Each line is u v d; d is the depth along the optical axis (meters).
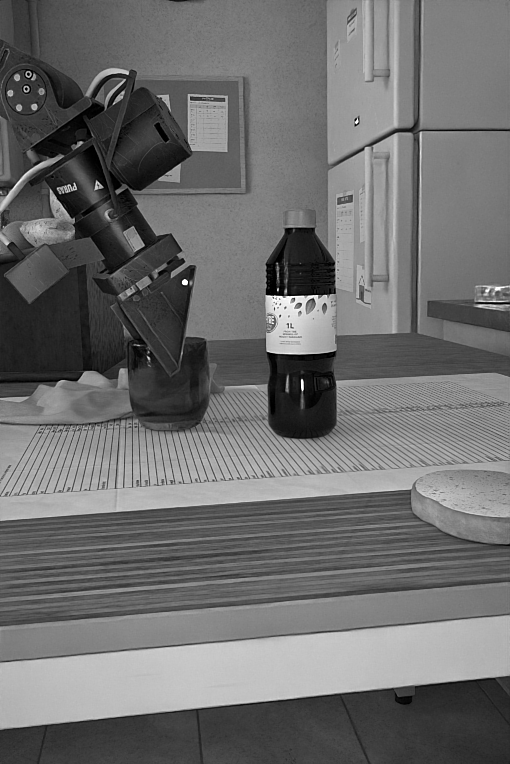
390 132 1.807
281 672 0.360
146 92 0.611
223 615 0.340
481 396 0.835
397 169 1.761
